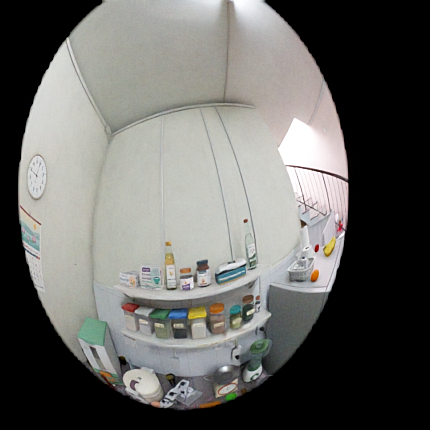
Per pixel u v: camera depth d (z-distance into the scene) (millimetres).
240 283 421
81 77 470
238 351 328
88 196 866
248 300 423
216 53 717
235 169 895
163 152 1051
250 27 312
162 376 266
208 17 372
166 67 843
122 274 554
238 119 1112
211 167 929
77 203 689
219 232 749
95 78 626
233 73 884
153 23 405
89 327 260
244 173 872
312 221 916
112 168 1100
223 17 333
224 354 365
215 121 1124
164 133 1145
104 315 542
